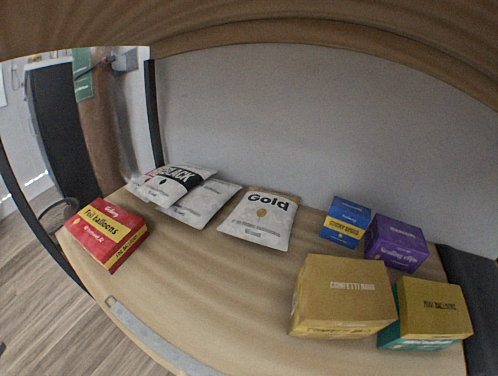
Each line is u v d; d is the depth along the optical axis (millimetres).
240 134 496
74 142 678
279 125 435
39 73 357
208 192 447
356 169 396
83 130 511
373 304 155
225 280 288
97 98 468
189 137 581
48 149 543
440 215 310
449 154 243
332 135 387
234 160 548
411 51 182
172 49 406
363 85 295
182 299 250
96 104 476
